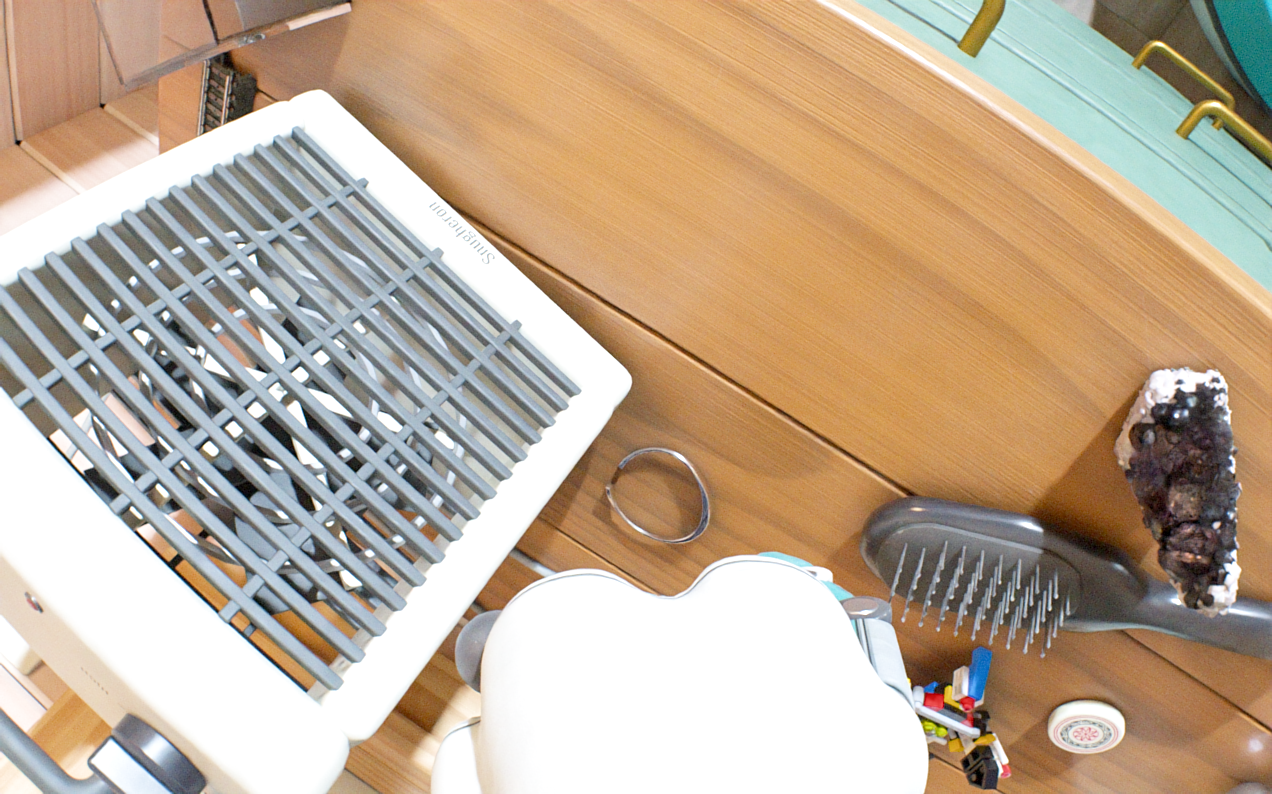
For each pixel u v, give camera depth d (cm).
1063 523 31.5
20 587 18.7
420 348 36.2
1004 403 29.7
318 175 30.4
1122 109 45.5
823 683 13.2
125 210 24.4
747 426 35.5
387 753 46.5
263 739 19.0
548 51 29.2
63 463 19.6
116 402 57.5
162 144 41.2
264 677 20.0
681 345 34.5
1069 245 25.4
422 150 34.1
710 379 34.9
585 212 32.7
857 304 30.1
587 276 34.5
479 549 26.1
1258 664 31.0
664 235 31.8
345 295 28.4
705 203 30.3
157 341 23.3
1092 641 34.3
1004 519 31.0
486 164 33.2
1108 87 49.6
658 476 39.5
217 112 36.9
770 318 32.0
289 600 21.6
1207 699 33.3
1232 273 23.9
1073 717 36.4
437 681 52.6
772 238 30.0
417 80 32.2
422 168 34.7
